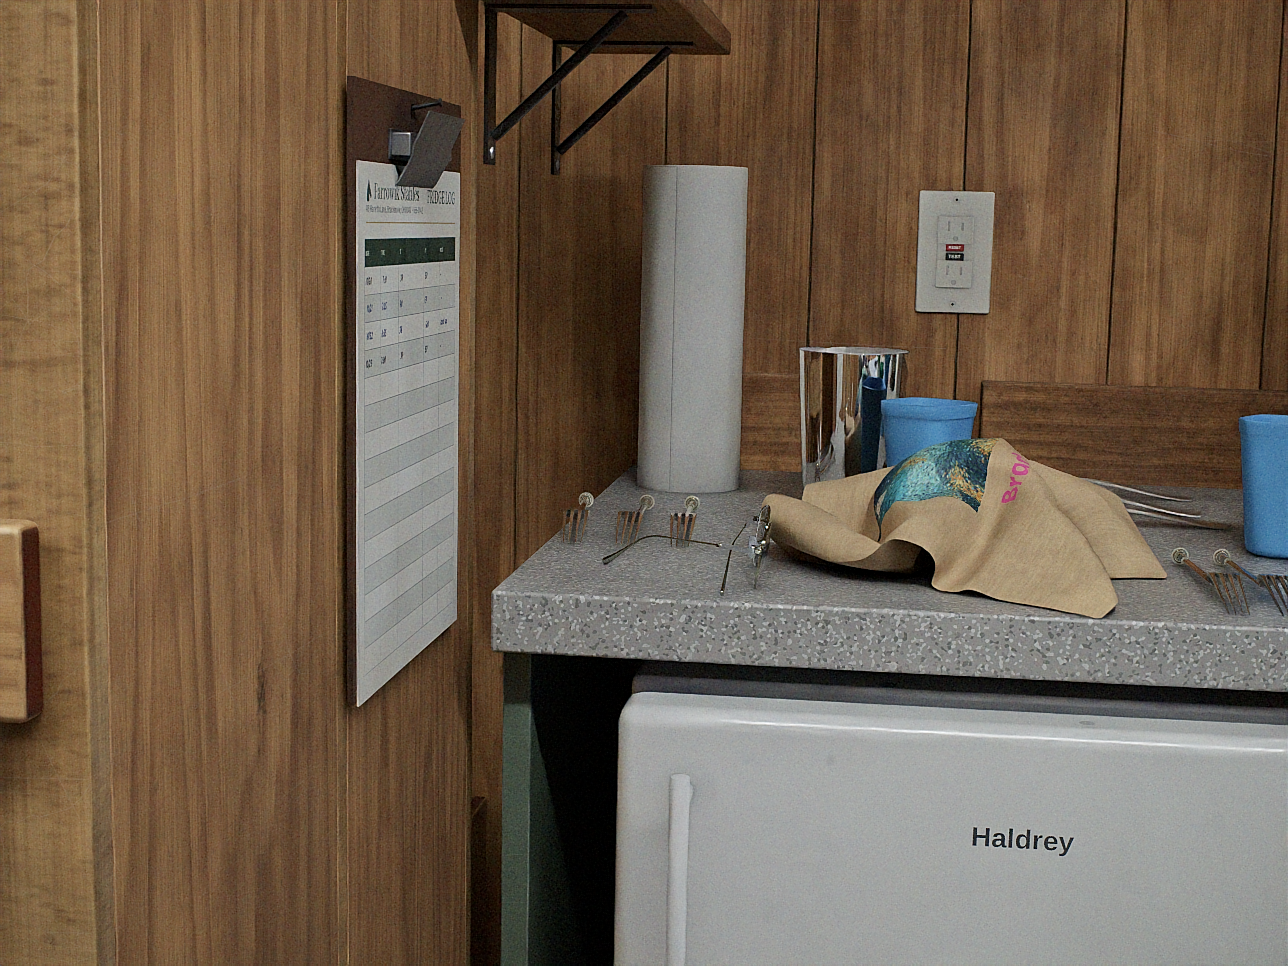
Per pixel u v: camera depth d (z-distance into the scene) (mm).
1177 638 1097
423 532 1065
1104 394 1692
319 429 889
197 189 720
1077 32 1686
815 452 1463
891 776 1107
